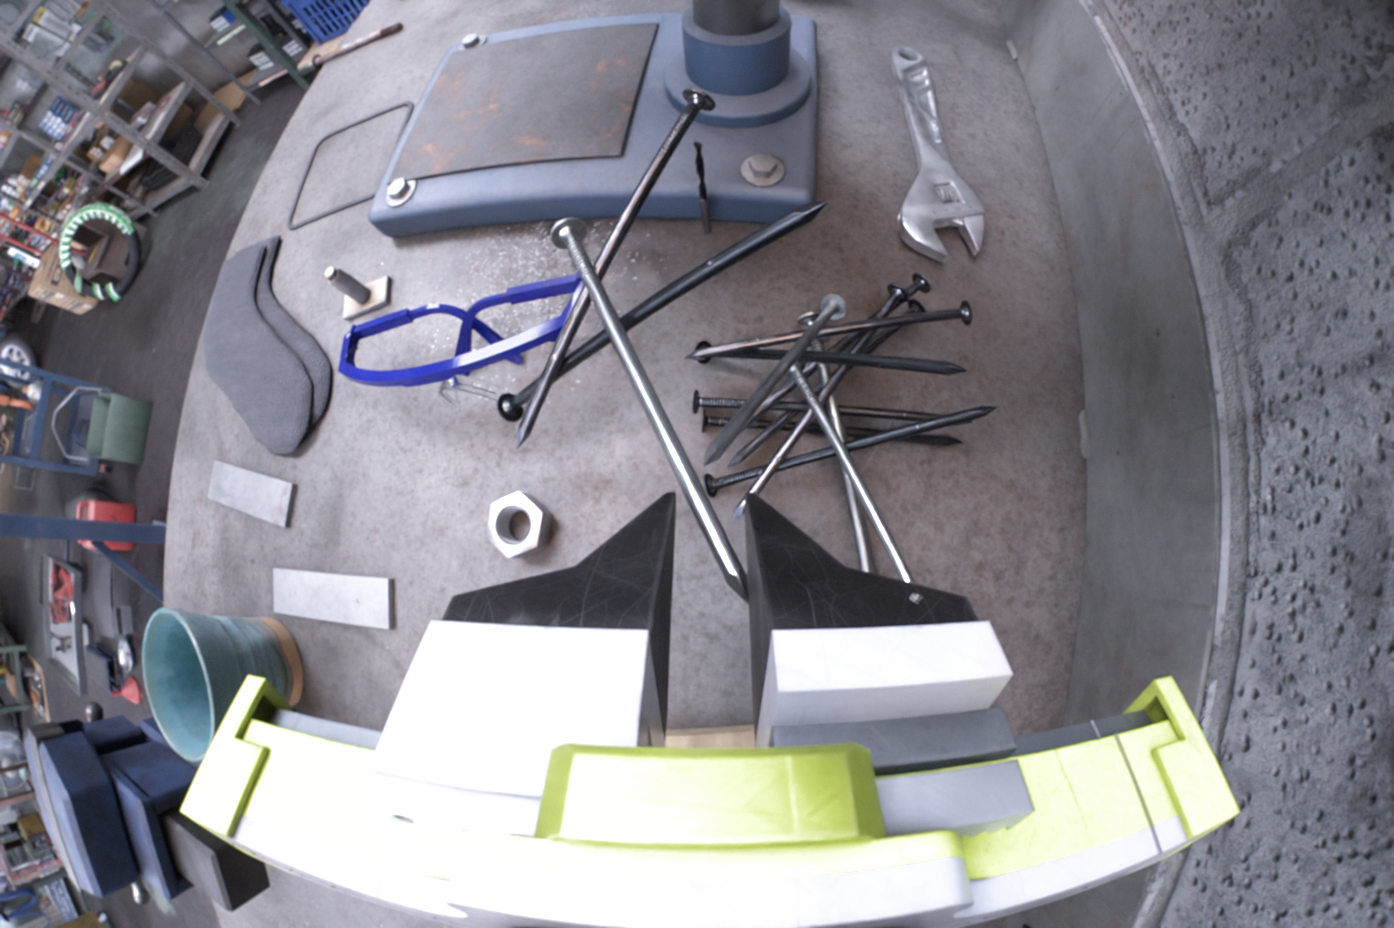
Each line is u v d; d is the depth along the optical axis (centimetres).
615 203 25.1
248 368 26.6
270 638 24.4
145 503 123.7
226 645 20.3
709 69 20.9
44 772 10.3
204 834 17.0
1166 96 13.7
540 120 24.2
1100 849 5.2
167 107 92.6
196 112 144.3
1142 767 6.1
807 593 8.6
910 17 27.5
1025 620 24.5
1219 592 14.5
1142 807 5.6
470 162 24.3
